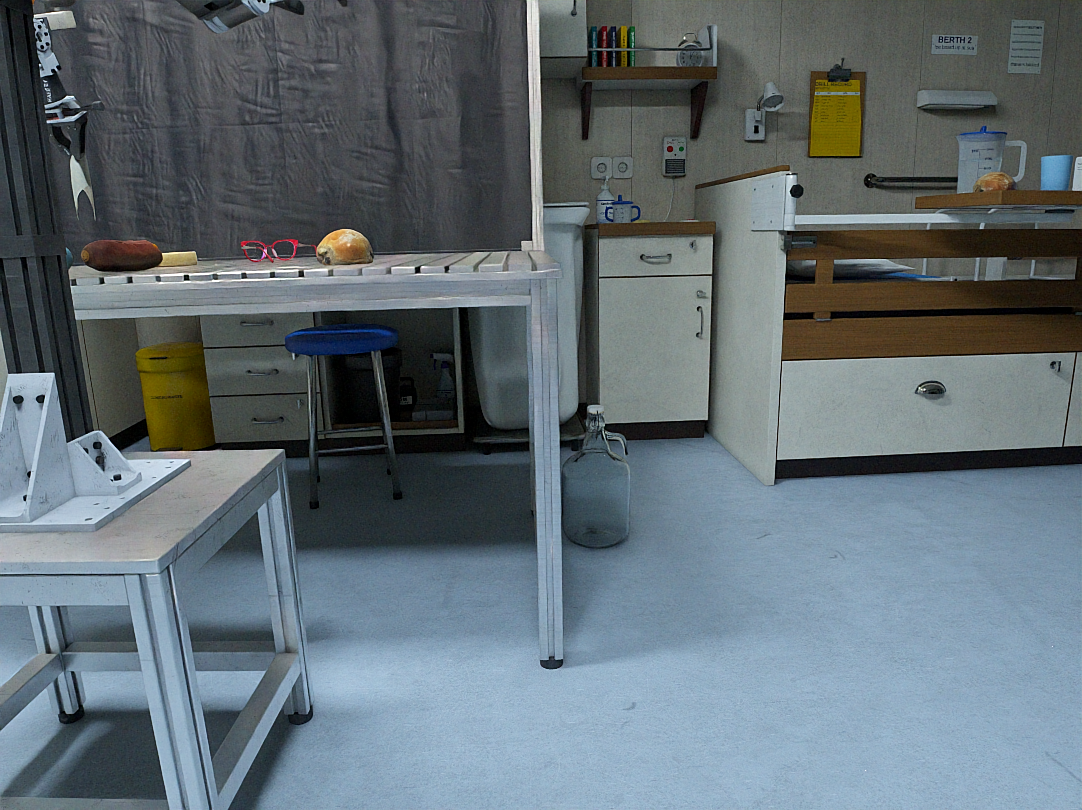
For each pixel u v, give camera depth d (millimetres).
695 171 2970
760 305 2291
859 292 2183
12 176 832
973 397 2283
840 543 1873
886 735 1153
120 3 1819
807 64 2896
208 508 894
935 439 2309
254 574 1778
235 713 1249
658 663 1375
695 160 2960
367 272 1174
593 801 1039
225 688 1321
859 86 2913
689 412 2783
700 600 1606
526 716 1231
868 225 3063
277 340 2562
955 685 1272
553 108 2880
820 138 2952
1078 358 2275
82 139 1216
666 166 2920
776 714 1216
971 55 2923
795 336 2202
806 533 1941
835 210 3040
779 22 2853
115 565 752
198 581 1744
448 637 1482
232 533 944
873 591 1619
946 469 2401
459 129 1905
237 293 1185
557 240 2591
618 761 1118
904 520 2006
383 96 1886
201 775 827
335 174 1929
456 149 1916
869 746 1130
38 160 851
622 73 2664
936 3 2868
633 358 2721
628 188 2970
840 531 1947
